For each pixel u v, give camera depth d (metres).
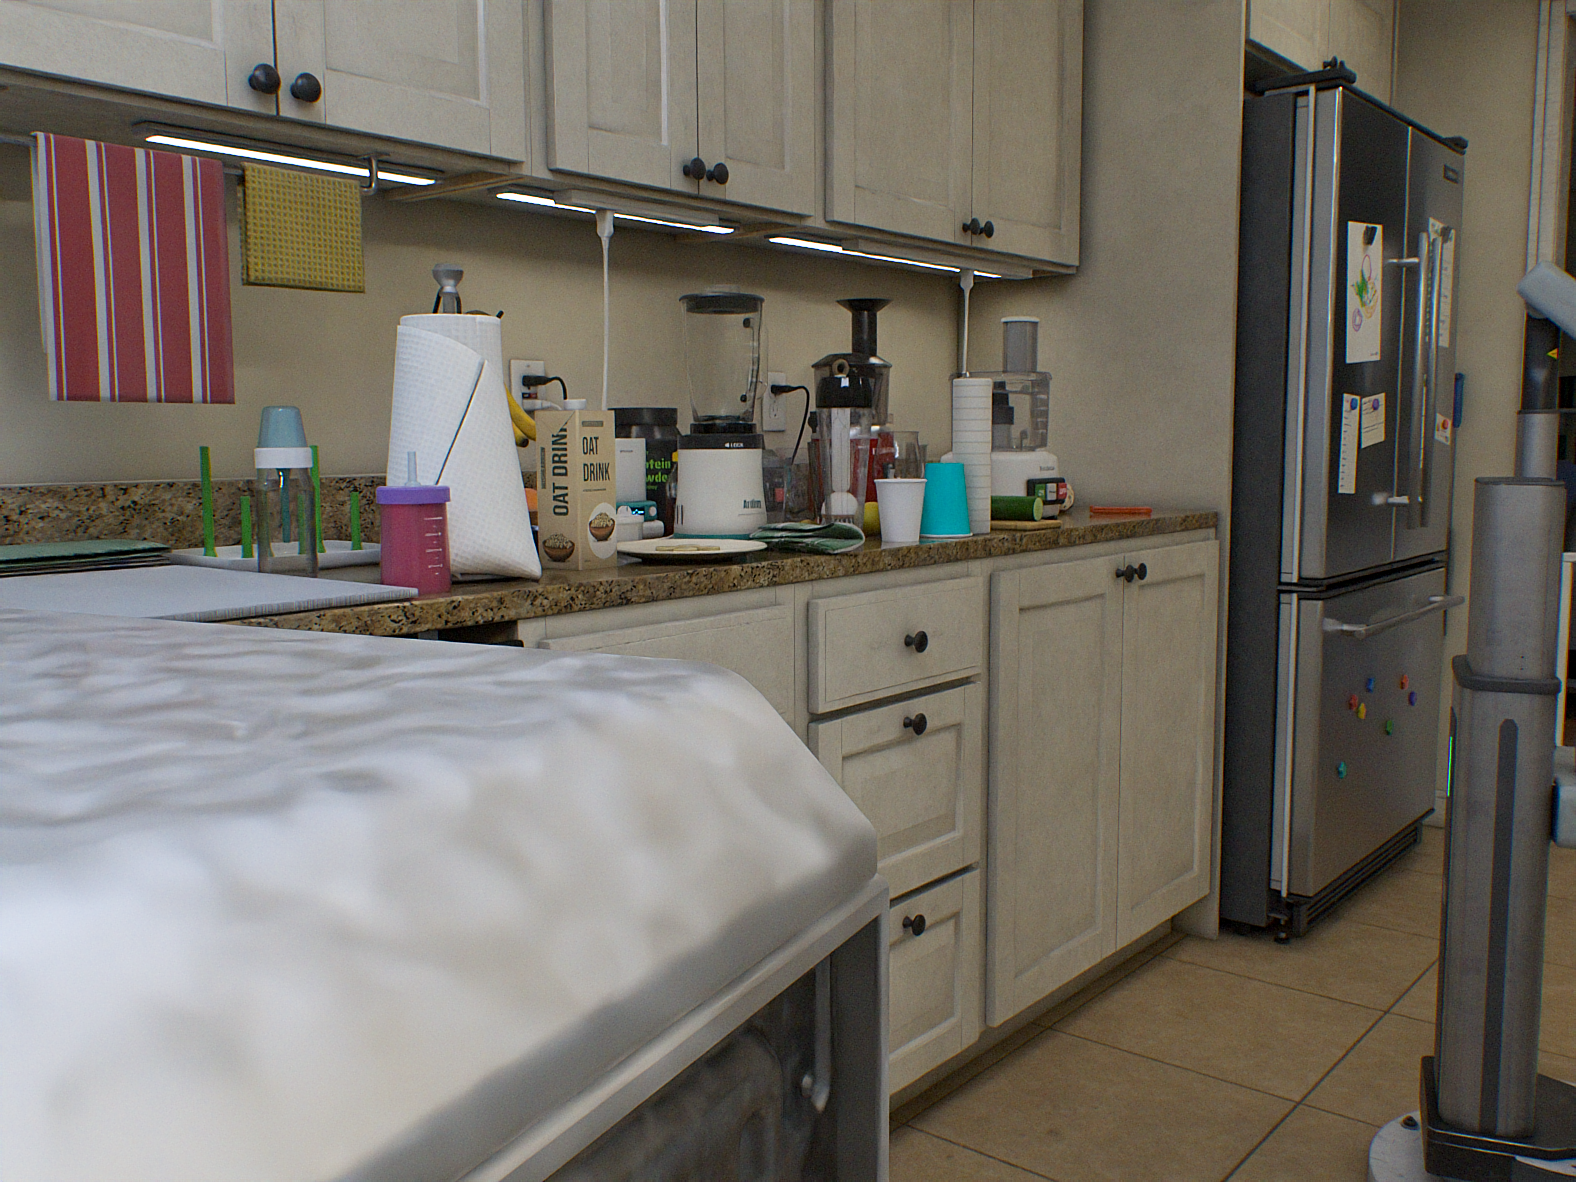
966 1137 2.140
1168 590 2.685
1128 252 2.953
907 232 2.498
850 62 2.340
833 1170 0.635
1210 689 2.860
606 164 1.936
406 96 1.682
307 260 1.646
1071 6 2.894
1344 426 2.834
